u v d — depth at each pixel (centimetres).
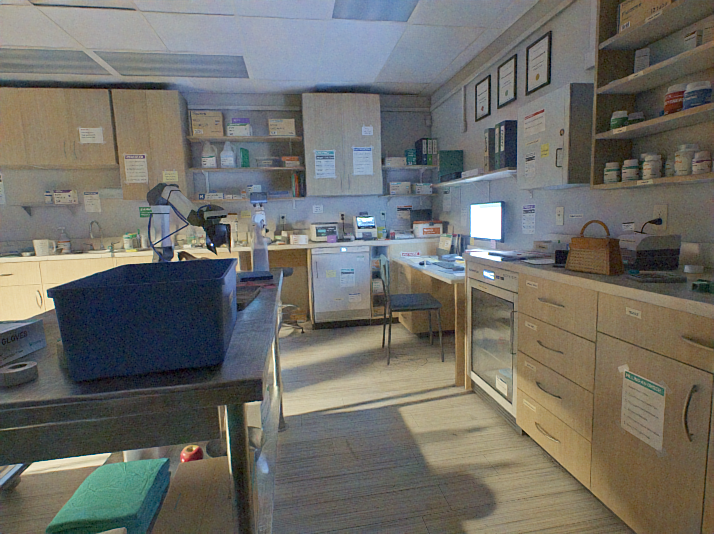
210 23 269.2
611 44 176.1
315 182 408.0
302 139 432.6
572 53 227.0
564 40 232.9
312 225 411.1
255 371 70.2
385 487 167.4
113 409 63.9
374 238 421.0
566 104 195.8
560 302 159.4
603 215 211.0
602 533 139.8
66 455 73.4
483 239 324.2
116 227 410.7
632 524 130.0
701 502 106.8
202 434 77.3
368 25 279.8
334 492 165.4
